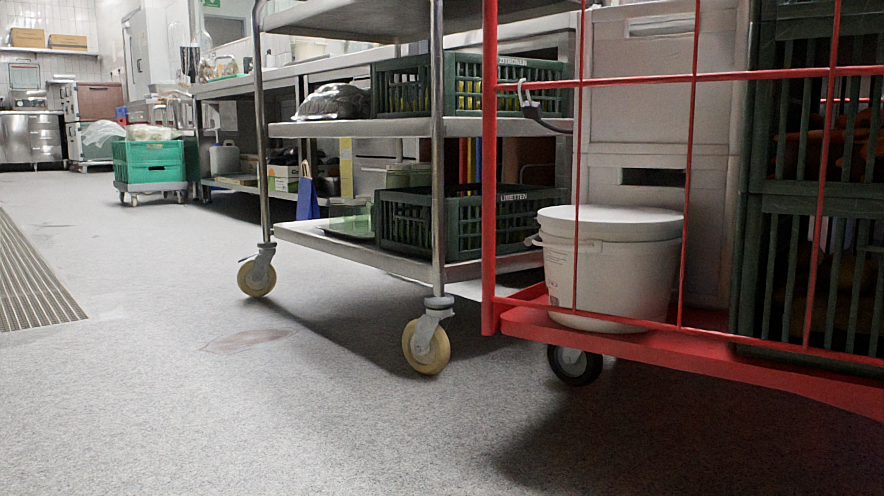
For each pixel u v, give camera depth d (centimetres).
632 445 105.6
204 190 470.2
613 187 113.6
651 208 106.2
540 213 99.8
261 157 196.2
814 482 93.5
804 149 76.4
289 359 147.4
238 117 487.0
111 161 914.8
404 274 143.1
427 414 118.1
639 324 87.4
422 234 148.0
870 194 72.9
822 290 94.6
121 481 95.2
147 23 711.5
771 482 93.7
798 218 78.0
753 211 80.6
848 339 76.8
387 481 95.3
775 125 96.2
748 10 96.2
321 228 186.1
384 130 142.7
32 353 151.7
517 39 202.6
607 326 94.7
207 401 124.2
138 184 459.3
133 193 459.9
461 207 140.7
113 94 905.1
